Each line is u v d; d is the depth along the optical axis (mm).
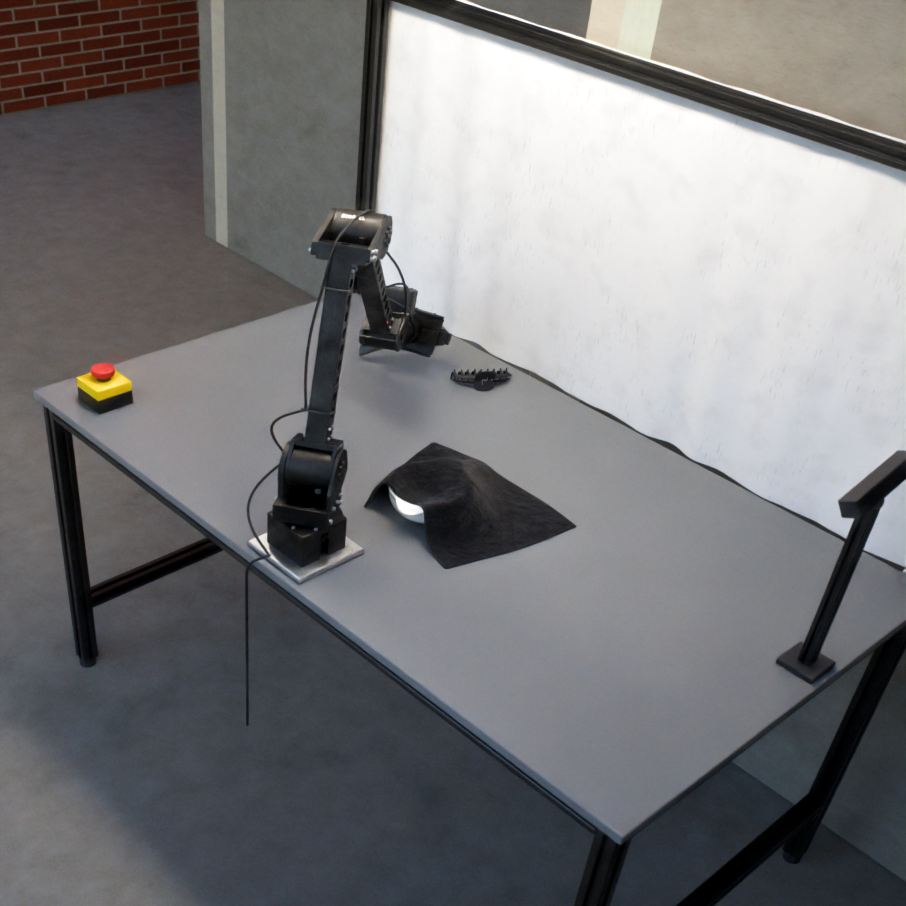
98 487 3293
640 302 2202
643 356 2241
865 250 1847
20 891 2256
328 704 2699
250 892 2290
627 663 1792
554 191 2240
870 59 1814
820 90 1890
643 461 2237
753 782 2602
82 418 2219
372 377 2414
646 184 2088
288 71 3907
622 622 1866
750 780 2606
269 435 2218
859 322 1905
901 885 2411
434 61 2314
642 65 1951
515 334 2459
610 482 2173
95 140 5382
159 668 2752
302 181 4081
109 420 2220
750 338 2065
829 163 1831
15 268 4315
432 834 2430
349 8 3591
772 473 2133
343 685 2750
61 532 2500
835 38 1840
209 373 2381
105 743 2561
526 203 2294
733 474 2206
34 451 3409
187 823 2408
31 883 2271
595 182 2160
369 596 1873
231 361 2425
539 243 2317
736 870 2161
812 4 1845
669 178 2049
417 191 2491
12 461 3362
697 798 2555
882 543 2035
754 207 1952
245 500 2051
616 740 1665
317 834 2409
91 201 4839
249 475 2111
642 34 2081
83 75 5705
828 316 1934
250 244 4452
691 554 2018
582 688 1742
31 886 2266
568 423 2326
